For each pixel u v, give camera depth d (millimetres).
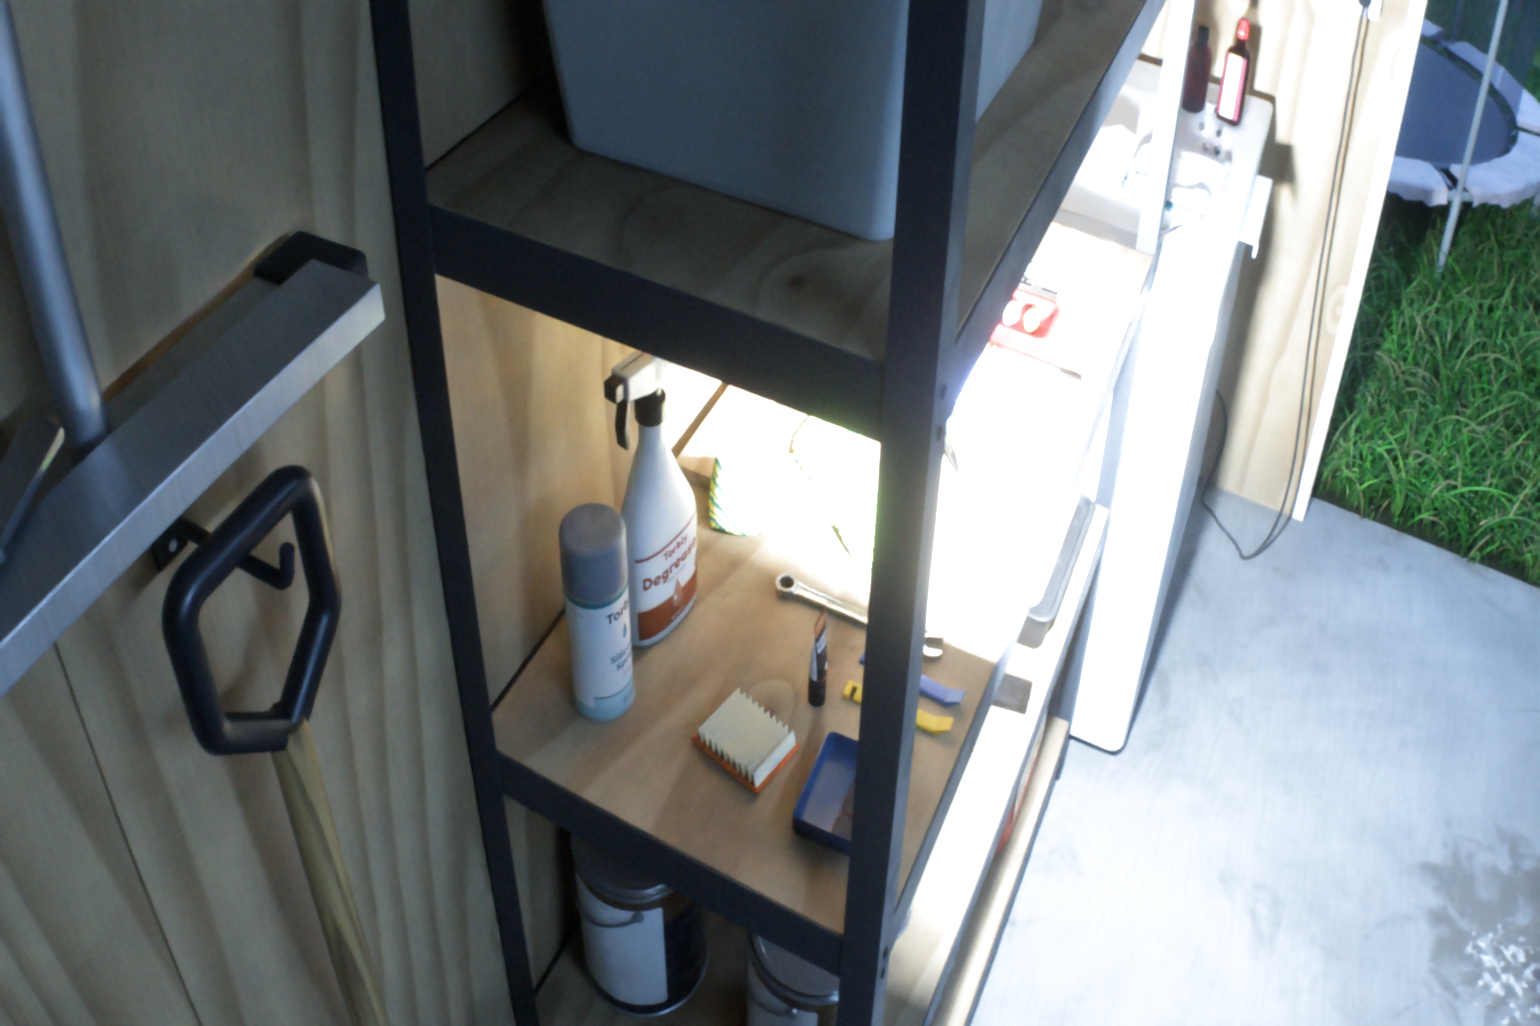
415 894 1222
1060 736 2408
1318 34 2496
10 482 601
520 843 1412
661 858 1182
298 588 959
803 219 931
